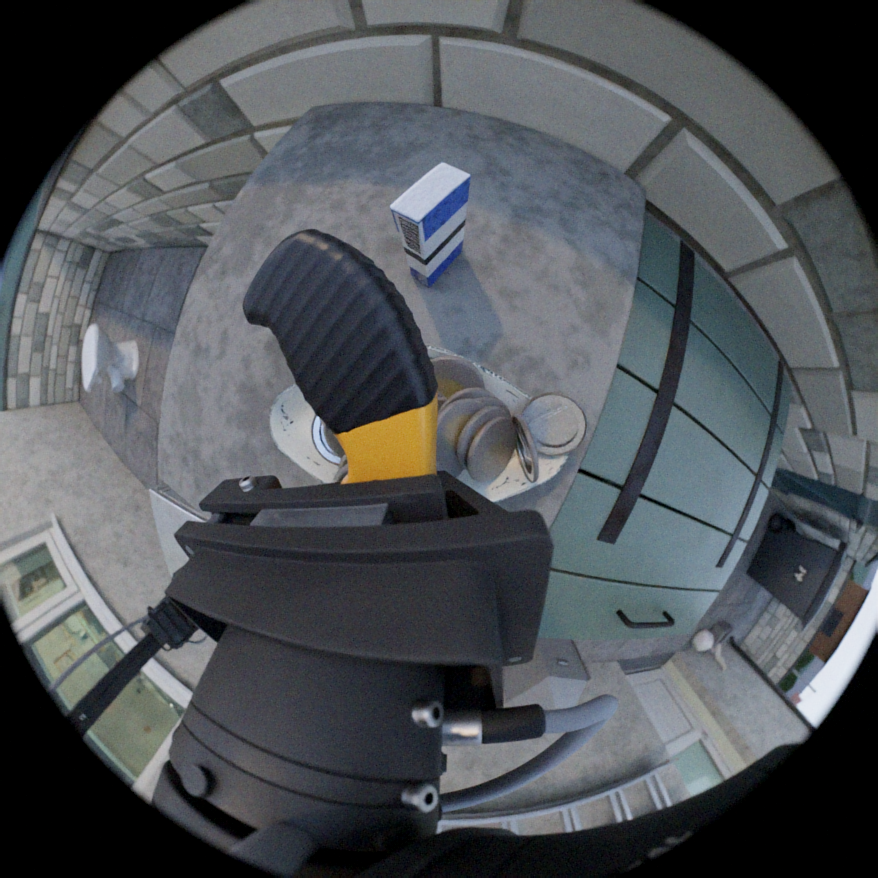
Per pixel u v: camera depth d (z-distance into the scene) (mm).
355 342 72
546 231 218
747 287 218
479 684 60
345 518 57
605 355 236
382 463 87
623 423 262
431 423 86
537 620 53
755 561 1183
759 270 172
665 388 252
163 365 1031
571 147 194
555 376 240
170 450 255
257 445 252
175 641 199
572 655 967
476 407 200
